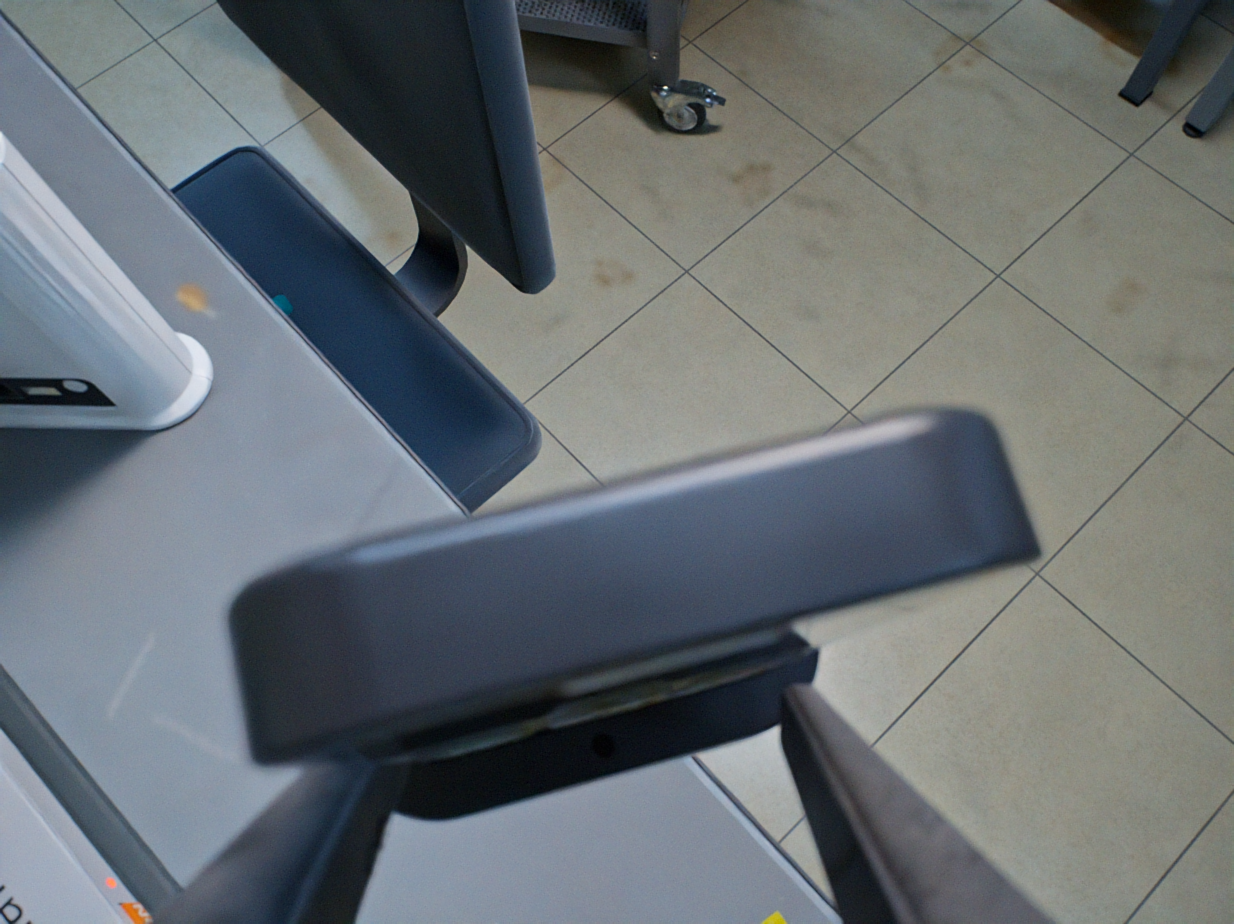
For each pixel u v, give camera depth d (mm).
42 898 293
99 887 297
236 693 63
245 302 418
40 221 301
